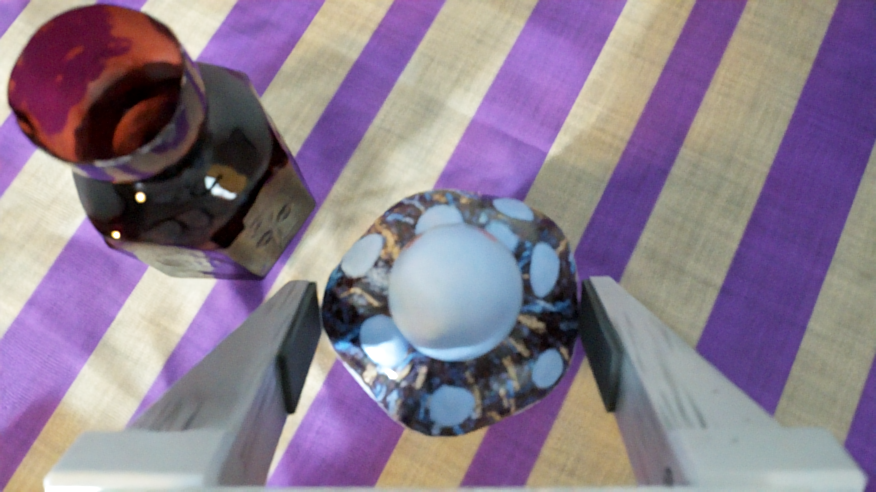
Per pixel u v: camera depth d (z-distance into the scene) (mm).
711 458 89
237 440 100
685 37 212
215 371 117
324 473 177
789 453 90
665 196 198
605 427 179
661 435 101
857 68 209
